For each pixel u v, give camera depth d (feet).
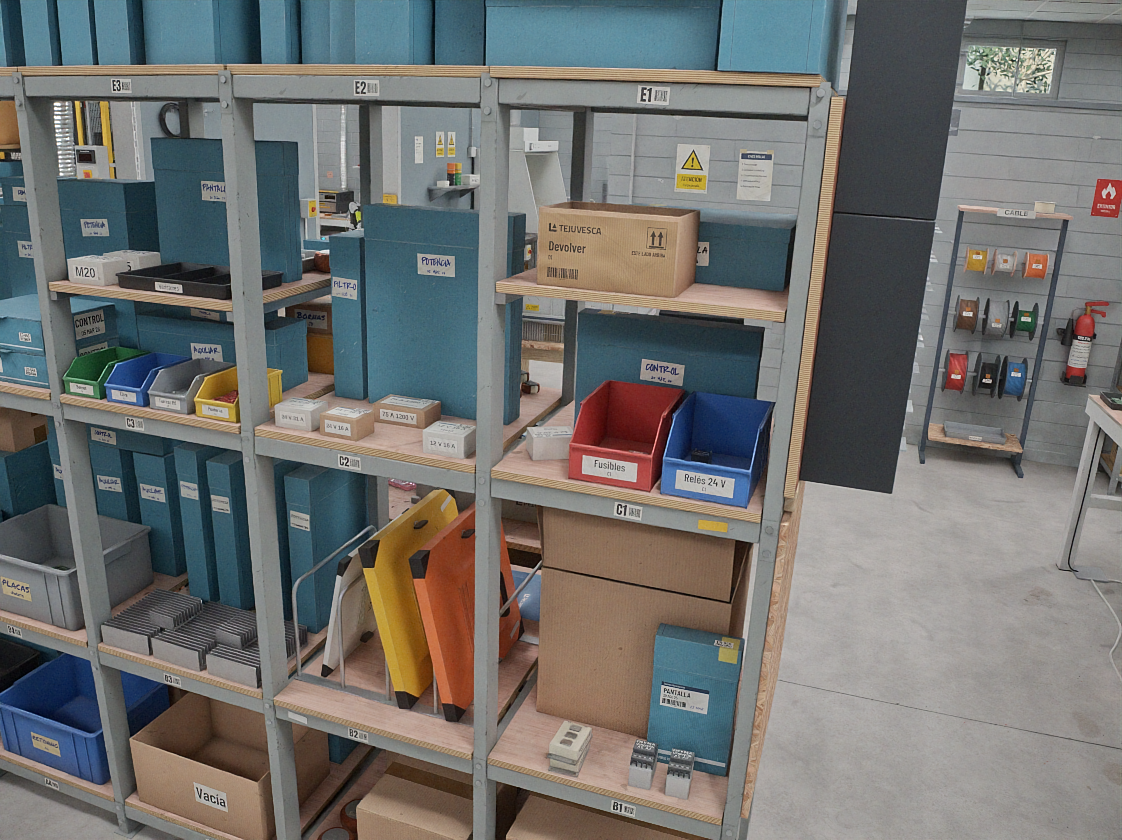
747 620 11.658
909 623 11.709
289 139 18.360
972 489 16.375
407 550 6.594
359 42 5.147
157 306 7.454
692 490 5.008
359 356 6.450
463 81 4.757
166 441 7.830
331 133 34.282
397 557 6.459
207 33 5.458
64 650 7.211
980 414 18.063
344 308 6.372
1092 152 16.094
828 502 15.542
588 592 6.075
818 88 4.188
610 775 5.884
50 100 7.753
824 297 4.687
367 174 6.827
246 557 7.547
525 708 6.540
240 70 5.182
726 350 5.561
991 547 14.020
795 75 4.199
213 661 6.685
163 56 5.605
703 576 5.737
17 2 6.225
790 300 4.517
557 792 5.907
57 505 8.216
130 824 7.655
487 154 4.825
